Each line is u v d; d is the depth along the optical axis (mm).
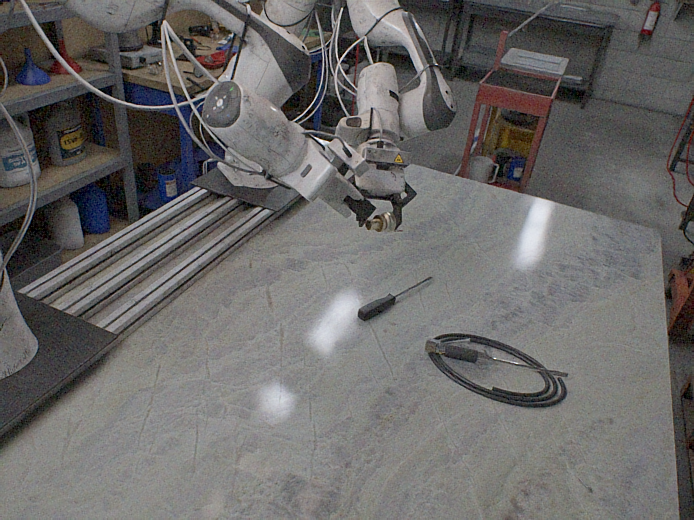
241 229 1440
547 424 1049
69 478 857
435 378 1119
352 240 1529
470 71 6898
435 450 972
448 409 1054
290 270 1380
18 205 2236
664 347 1279
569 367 1188
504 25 6505
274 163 825
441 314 1295
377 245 1521
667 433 1061
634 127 5713
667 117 6147
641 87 6263
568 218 1780
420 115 1163
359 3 1194
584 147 5050
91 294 1163
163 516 822
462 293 1374
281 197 1597
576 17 5659
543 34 6392
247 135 766
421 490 903
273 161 821
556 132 5321
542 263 1533
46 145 2685
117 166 2672
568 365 1193
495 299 1368
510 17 5920
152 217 1448
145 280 1286
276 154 810
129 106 741
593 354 1232
